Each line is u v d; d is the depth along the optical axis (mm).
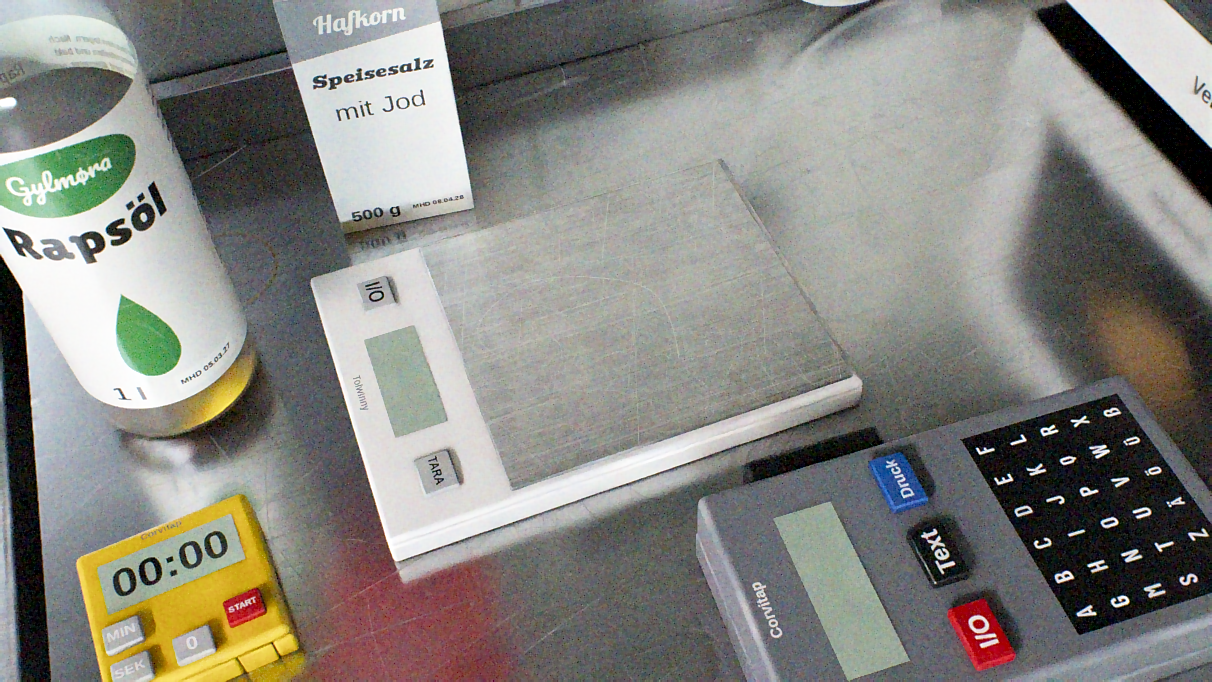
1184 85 661
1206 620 462
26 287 515
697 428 555
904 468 503
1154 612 464
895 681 452
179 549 527
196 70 686
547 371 577
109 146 467
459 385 578
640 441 551
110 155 469
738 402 561
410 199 659
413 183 651
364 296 612
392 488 544
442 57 596
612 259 619
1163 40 666
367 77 595
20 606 569
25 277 506
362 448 559
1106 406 521
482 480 545
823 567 481
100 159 467
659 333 588
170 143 506
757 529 493
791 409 564
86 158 462
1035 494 497
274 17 679
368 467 552
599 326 593
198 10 661
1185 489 495
